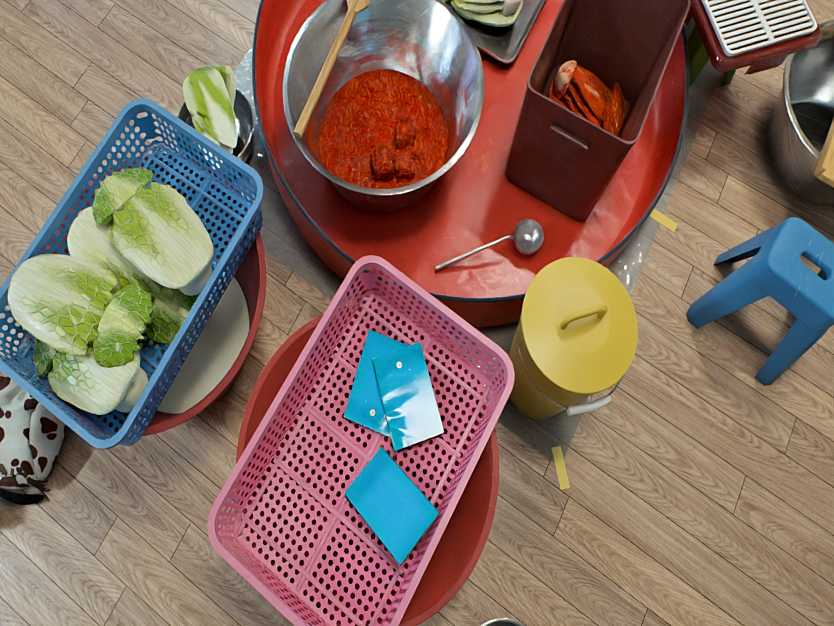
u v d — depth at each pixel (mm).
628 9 1116
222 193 1029
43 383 926
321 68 1200
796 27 1058
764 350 1129
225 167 955
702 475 1070
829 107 1262
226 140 1135
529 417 1103
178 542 1057
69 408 914
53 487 1088
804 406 1099
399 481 845
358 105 1252
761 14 1066
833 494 1056
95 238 898
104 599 1035
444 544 951
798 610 1007
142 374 875
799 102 1268
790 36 1051
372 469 865
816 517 1047
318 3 1363
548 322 867
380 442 887
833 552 1031
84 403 852
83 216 905
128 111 954
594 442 1089
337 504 864
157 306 916
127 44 1348
